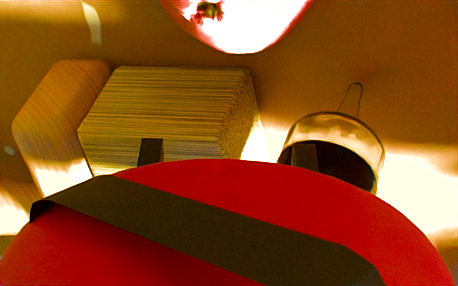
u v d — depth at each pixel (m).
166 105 0.315
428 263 0.118
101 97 0.328
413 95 0.308
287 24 0.260
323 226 0.112
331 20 0.298
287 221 0.111
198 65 0.334
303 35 0.307
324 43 0.306
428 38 0.290
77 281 0.104
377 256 0.111
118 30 0.336
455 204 0.338
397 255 0.114
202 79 0.324
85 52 0.351
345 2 0.291
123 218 0.104
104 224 0.113
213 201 0.114
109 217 0.106
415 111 0.313
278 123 0.341
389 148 0.330
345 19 0.296
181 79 0.327
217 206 0.113
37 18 0.347
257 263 0.085
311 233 0.110
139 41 0.336
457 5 0.277
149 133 0.305
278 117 0.339
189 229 0.097
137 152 0.312
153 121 0.309
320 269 0.082
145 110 0.315
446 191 0.335
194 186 0.117
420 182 0.337
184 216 0.101
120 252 0.107
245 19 0.250
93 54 0.350
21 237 0.124
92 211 0.109
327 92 0.321
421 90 0.306
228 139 0.302
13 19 0.352
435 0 0.279
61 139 0.316
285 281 0.080
